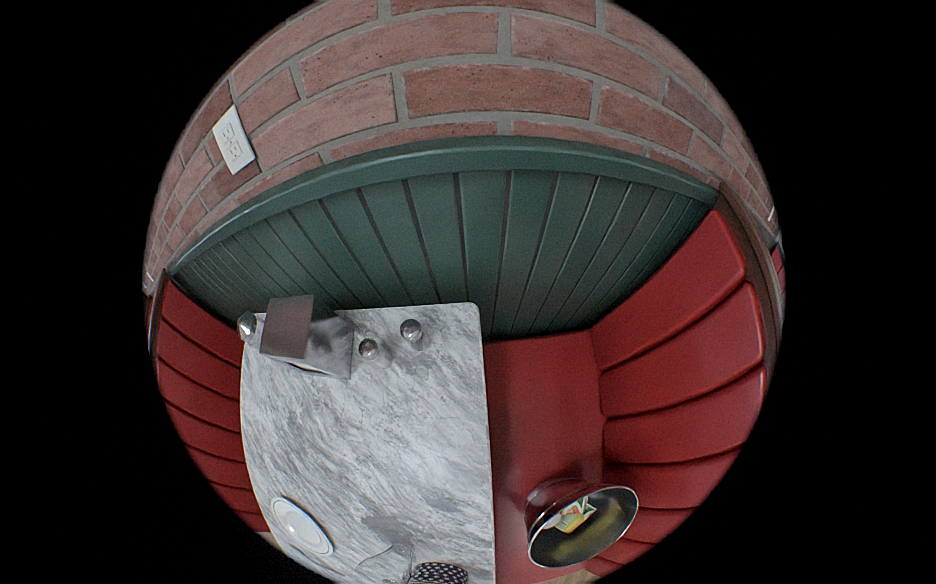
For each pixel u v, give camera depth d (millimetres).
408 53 137
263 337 285
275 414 346
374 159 224
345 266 421
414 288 508
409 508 268
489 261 439
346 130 208
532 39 119
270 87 108
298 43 70
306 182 226
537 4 69
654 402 360
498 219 347
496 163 238
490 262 441
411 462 320
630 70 117
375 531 226
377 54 130
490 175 277
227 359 557
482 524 246
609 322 591
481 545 214
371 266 429
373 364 413
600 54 114
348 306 567
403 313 462
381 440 340
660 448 281
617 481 373
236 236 290
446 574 135
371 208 310
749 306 130
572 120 212
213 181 174
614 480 387
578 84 163
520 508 440
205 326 456
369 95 175
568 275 495
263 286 454
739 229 161
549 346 698
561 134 232
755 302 115
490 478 301
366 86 163
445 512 265
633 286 565
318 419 353
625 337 515
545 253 424
